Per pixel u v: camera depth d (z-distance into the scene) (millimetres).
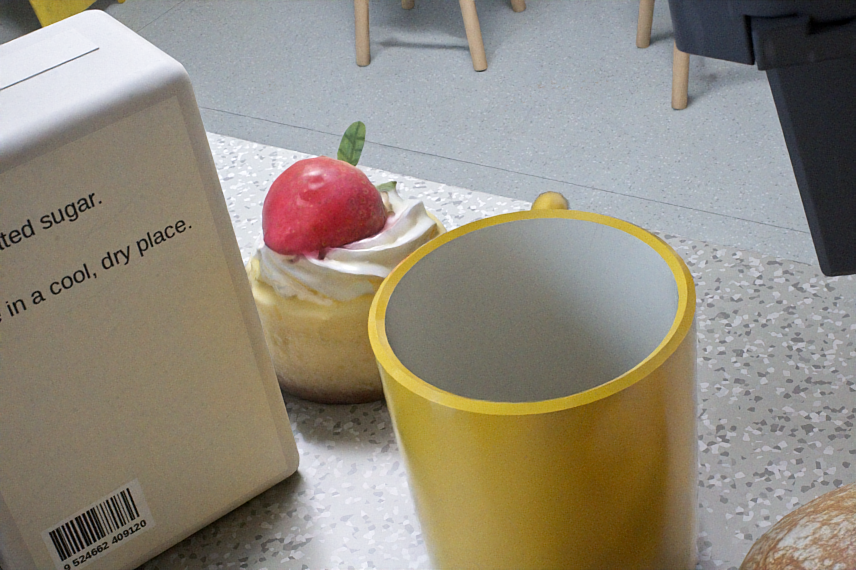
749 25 198
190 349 387
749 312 467
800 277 478
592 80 2442
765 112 2266
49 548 387
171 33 2878
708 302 475
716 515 396
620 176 2179
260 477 424
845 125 243
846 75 238
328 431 451
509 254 373
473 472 323
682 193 2114
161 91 347
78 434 376
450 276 370
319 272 442
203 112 2571
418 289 362
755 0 192
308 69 2647
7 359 353
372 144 2379
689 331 321
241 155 607
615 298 372
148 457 394
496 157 2282
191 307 380
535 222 367
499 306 383
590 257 369
